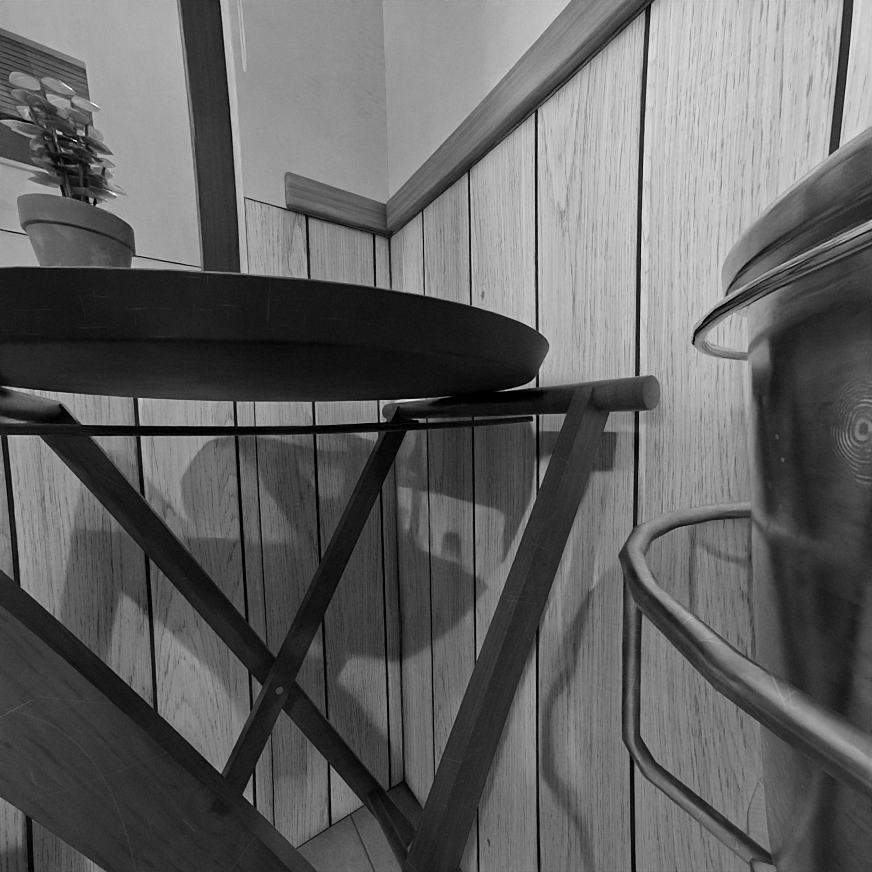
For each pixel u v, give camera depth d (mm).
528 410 404
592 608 422
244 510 628
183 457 578
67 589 516
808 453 91
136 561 553
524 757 521
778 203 88
